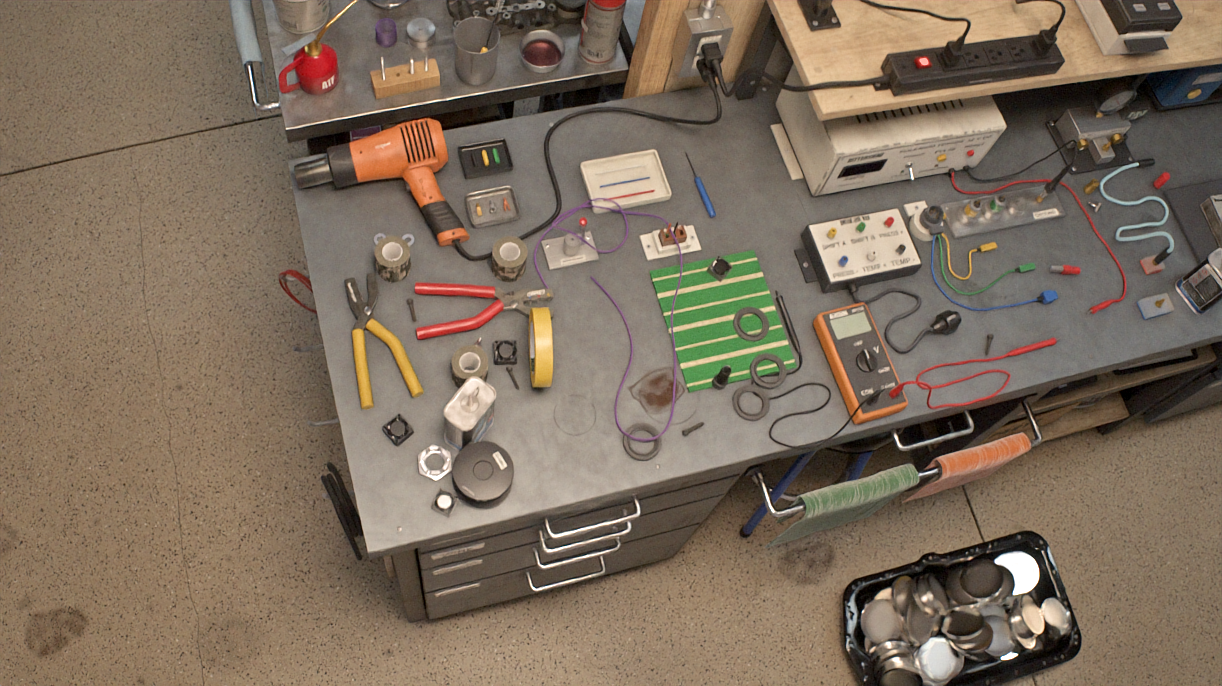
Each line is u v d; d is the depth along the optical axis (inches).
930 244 71.80
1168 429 109.19
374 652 92.50
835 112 60.87
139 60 111.37
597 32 70.89
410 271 66.78
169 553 93.41
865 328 67.25
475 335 65.73
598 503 66.82
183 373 99.49
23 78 109.13
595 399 65.11
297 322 102.60
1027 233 73.11
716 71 66.08
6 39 110.72
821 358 67.78
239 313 102.26
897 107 62.19
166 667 89.89
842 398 66.96
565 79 73.33
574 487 63.01
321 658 91.78
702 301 68.06
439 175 69.45
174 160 107.43
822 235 69.37
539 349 61.18
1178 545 104.55
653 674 94.51
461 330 65.30
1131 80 79.70
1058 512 104.35
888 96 61.65
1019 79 63.42
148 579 92.37
